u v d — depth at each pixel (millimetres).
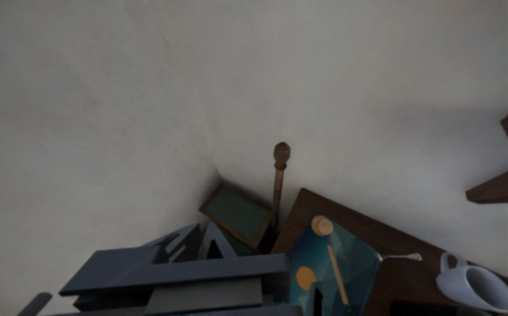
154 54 482
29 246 403
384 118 325
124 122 480
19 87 307
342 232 538
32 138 344
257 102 467
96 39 370
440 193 375
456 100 254
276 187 517
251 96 462
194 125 722
